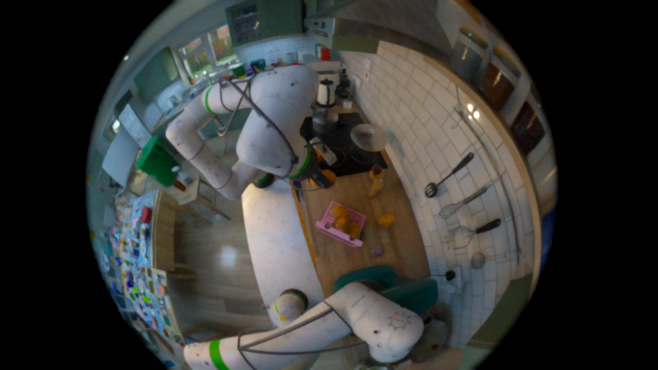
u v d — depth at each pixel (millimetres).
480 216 319
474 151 322
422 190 676
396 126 784
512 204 168
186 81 1438
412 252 674
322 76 1136
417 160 675
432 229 616
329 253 686
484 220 298
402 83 595
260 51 1569
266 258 718
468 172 370
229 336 924
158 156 1363
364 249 693
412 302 293
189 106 322
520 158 77
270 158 237
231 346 130
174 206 1210
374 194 771
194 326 847
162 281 576
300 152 290
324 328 198
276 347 157
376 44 612
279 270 692
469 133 324
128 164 1025
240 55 1503
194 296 1104
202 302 1091
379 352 134
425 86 456
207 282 1242
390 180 870
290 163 281
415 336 117
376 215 773
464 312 272
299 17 1033
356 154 944
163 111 1555
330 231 561
